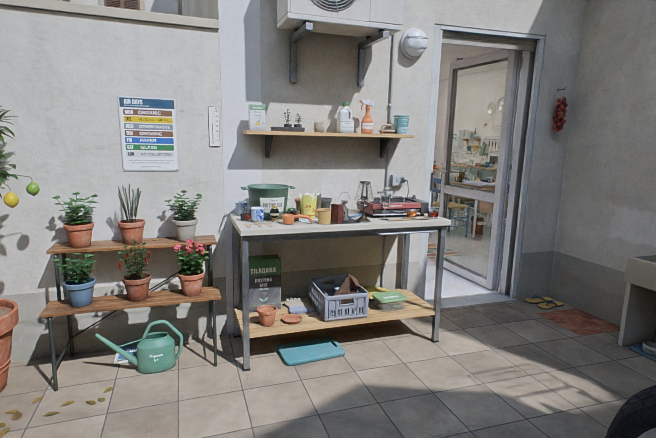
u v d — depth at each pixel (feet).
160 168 8.971
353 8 8.489
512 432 6.968
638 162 10.471
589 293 11.836
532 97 11.695
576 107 11.983
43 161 8.322
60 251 8.064
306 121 9.789
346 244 10.666
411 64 10.353
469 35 10.919
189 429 6.861
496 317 11.411
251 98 9.317
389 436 6.786
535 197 12.279
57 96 8.206
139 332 9.460
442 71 31.090
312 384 8.136
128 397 7.662
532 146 11.967
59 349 9.015
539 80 11.635
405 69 10.327
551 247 12.805
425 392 7.970
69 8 7.972
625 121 10.729
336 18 8.421
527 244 12.498
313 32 9.485
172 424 6.972
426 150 10.929
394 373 8.578
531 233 12.471
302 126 9.781
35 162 8.285
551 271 12.975
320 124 9.445
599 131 11.372
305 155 9.924
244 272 8.179
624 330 9.921
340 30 8.980
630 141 10.631
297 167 9.915
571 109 12.112
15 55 7.902
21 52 7.921
